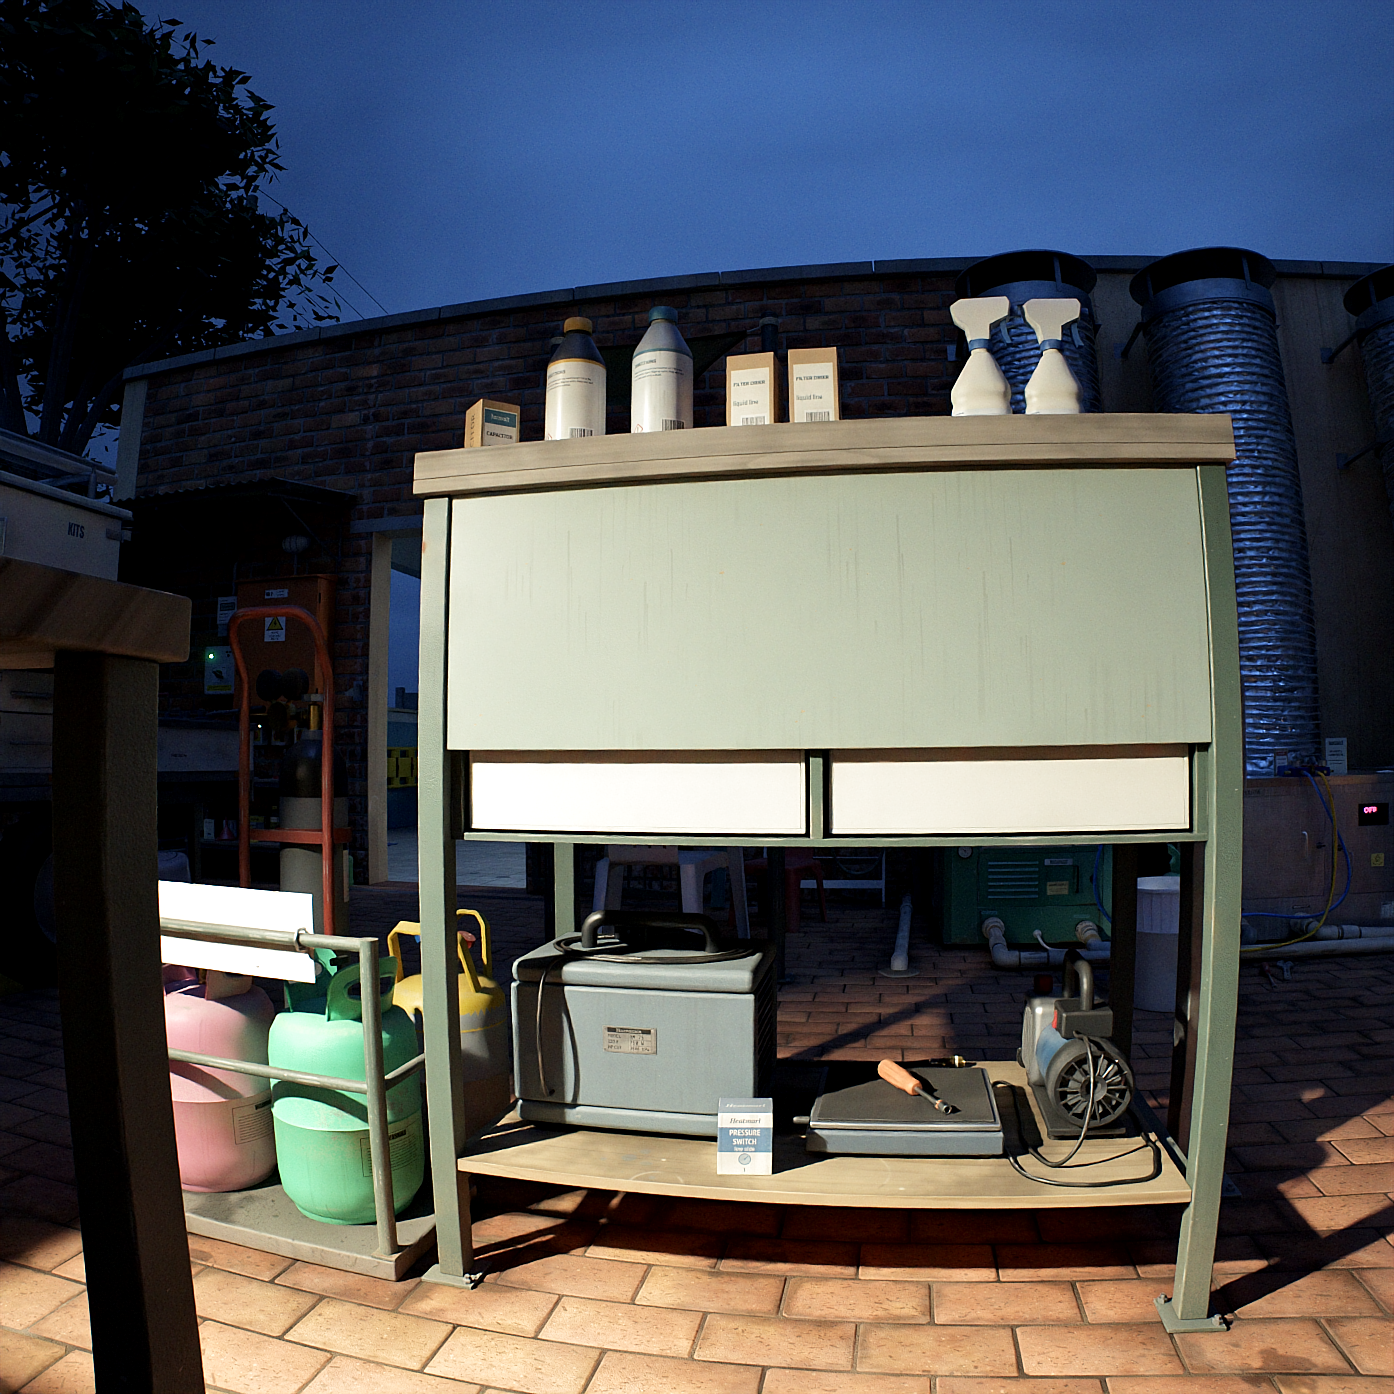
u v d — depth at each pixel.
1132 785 1.156
